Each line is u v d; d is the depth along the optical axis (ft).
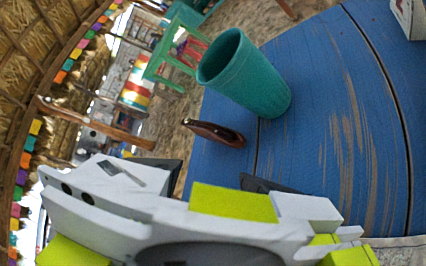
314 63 0.530
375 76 0.273
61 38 7.337
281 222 0.169
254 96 0.555
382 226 0.174
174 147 7.599
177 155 7.058
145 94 16.099
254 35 4.895
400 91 0.182
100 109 25.951
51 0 5.455
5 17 3.313
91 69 24.241
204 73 0.662
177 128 8.021
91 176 0.208
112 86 27.449
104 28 11.292
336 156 0.388
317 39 0.519
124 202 0.177
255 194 0.170
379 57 0.247
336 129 0.408
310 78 0.542
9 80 5.189
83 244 0.174
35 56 6.405
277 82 0.539
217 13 9.022
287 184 0.526
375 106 0.277
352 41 0.351
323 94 0.477
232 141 0.699
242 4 6.362
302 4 3.035
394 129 0.207
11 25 3.940
